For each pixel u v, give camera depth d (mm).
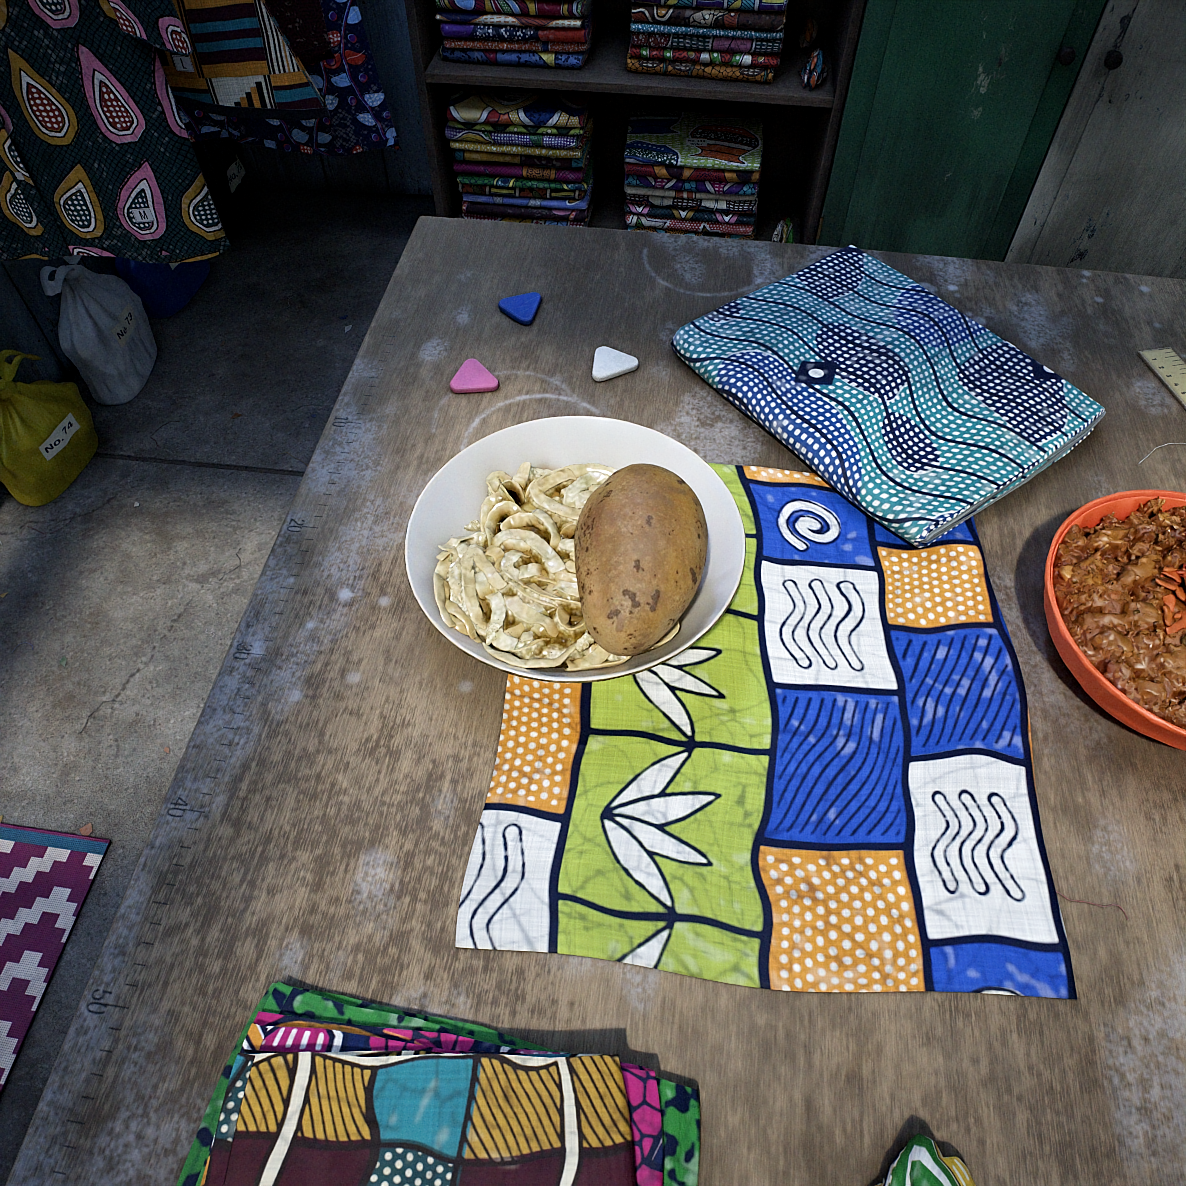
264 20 1116
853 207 1862
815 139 1962
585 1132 368
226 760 492
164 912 443
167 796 480
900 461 594
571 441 573
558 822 472
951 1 1527
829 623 546
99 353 1803
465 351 696
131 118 1112
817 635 541
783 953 432
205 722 506
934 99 1664
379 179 2355
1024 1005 418
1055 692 518
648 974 427
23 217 1241
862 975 426
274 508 1739
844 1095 396
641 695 517
